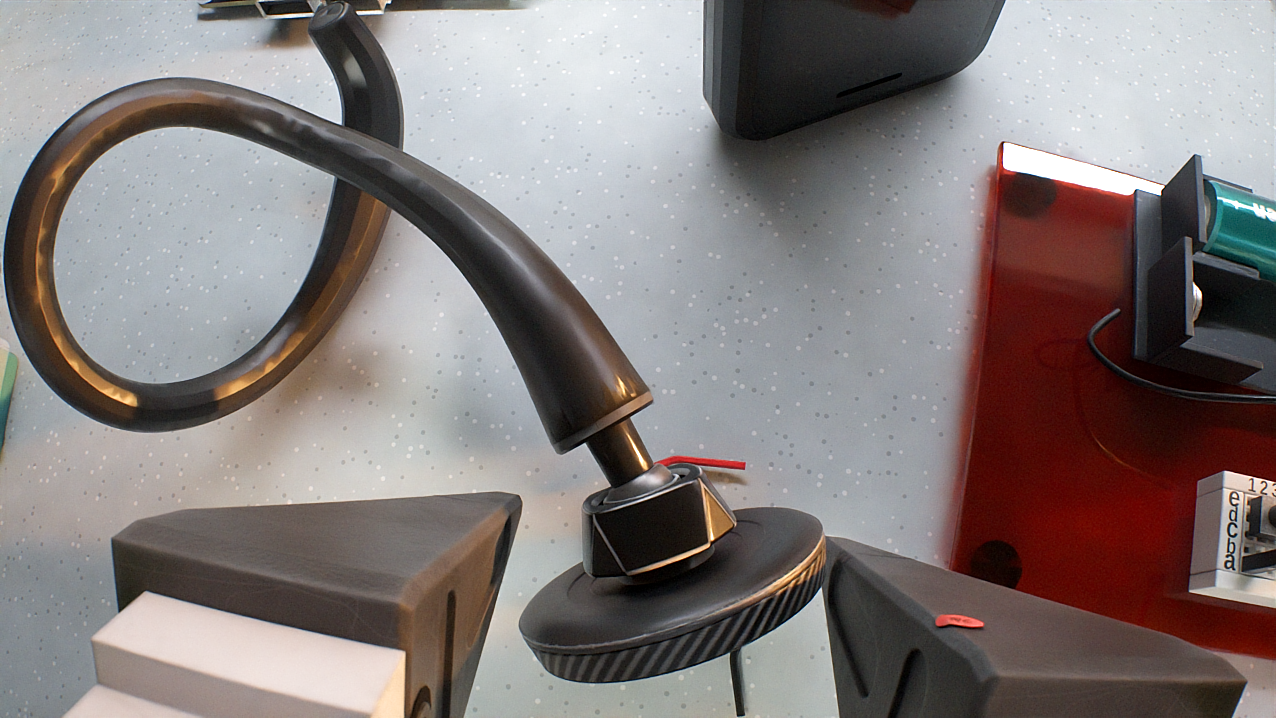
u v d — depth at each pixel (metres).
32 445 0.145
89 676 0.129
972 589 0.087
